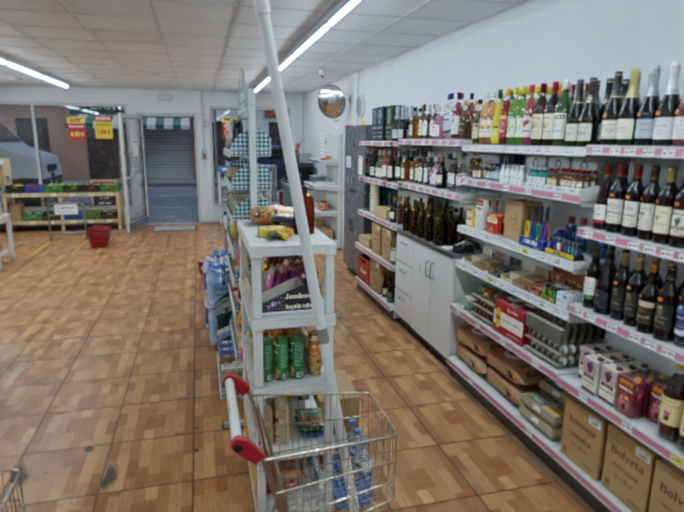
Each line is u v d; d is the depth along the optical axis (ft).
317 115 31.391
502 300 10.513
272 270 7.853
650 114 6.982
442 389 12.075
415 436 10.151
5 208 30.718
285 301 7.299
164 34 15.469
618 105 7.547
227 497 8.378
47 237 29.778
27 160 39.925
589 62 9.636
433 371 13.010
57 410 10.988
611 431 7.796
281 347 7.395
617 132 7.455
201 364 13.285
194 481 8.760
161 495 8.410
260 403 7.326
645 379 7.396
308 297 7.371
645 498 7.229
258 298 6.999
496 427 10.497
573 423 8.529
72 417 10.720
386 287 17.414
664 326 6.868
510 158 11.240
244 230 8.014
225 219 12.978
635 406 7.350
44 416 10.761
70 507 8.118
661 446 6.793
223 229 32.933
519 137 9.876
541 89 9.176
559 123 8.682
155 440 9.934
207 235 30.855
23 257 24.812
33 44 17.358
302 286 7.315
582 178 8.264
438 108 13.154
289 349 7.532
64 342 14.620
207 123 33.887
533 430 9.541
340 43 16.574
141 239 29.459
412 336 15.314
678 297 6.776
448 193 12.461
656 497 7.001
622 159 8.102
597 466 8.068
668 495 6.813
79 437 10.009
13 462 9.224
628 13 8.726
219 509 8.105
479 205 11.322
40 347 14.258
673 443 6.815
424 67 16.533
